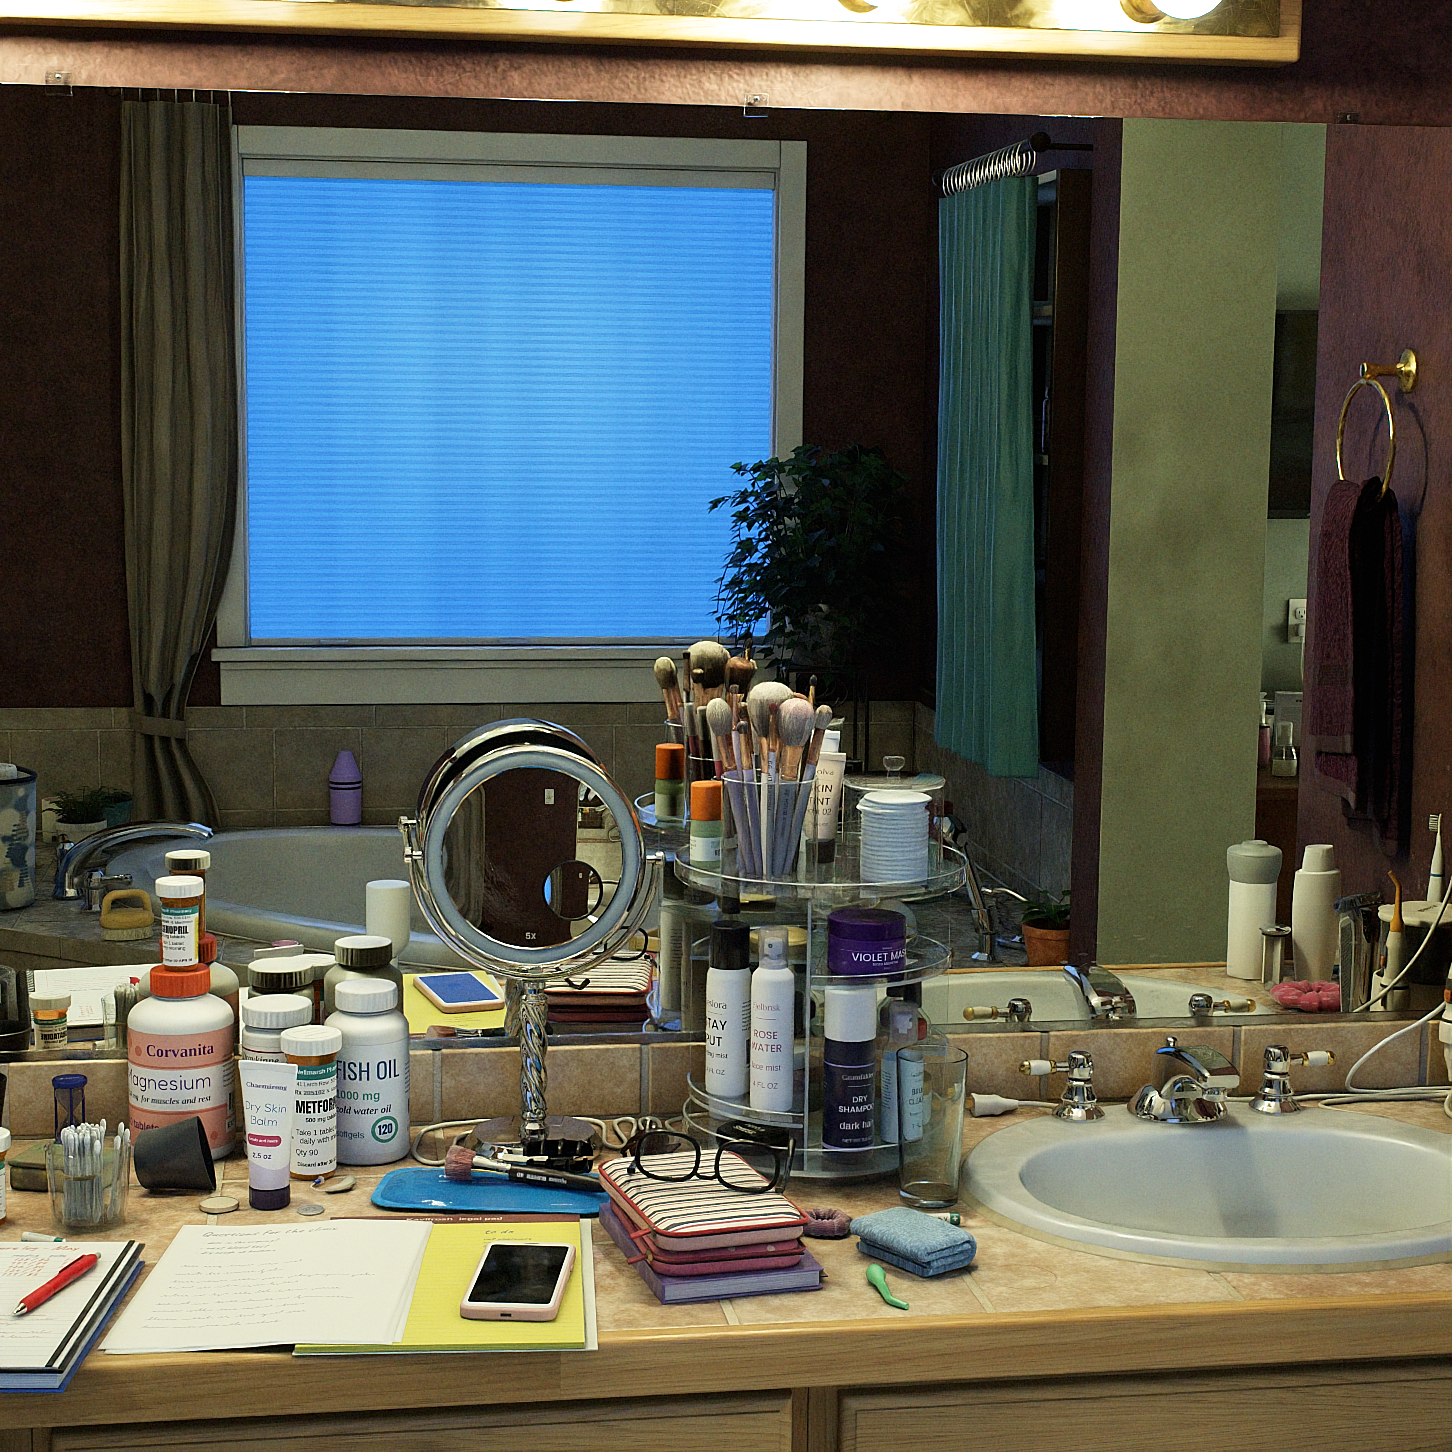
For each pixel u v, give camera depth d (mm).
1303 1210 2374
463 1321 1876
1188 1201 2371
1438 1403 1995
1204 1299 1965
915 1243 2000
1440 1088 2575
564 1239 2067
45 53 2241
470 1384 1847
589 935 2273
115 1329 1873
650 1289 1973
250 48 2268
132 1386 1806
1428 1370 1994
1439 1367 1996
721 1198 2016
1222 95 2418
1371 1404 1986
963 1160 2303
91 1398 1803
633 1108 2445
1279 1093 2424
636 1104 2445
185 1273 1994
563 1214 2132
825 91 2356
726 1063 2271
